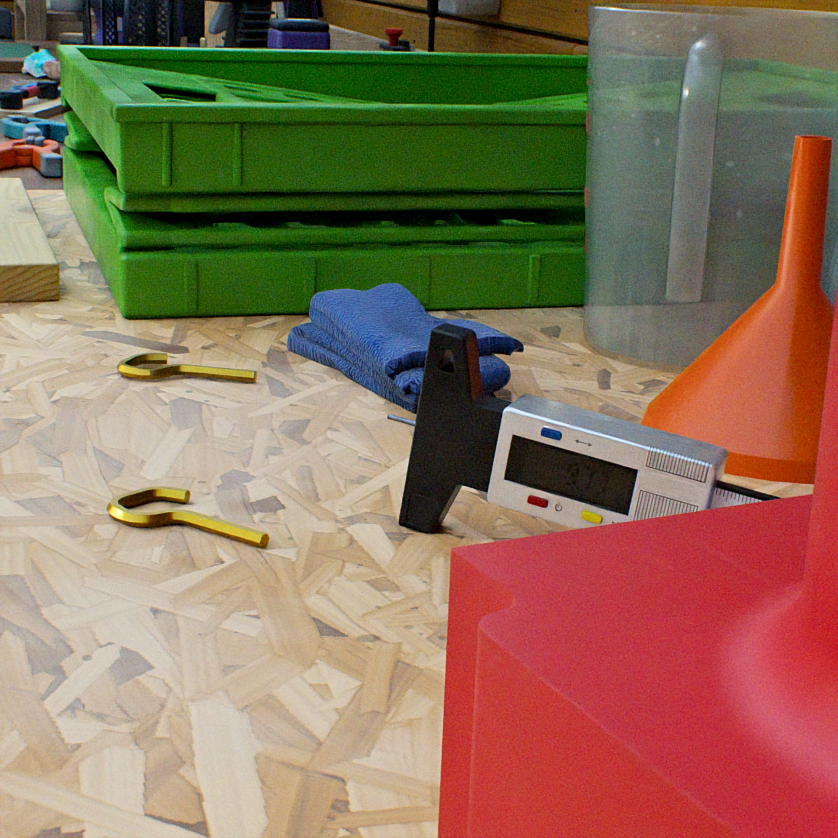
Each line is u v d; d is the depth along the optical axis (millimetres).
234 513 461
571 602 218
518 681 200
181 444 521
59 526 445
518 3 1707
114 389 581
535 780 199
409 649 376
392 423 553
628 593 221
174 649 372
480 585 228
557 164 718
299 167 685
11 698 345
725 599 221
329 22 2624
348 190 695
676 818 171
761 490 498
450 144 701
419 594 408
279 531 448
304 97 984
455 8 1755
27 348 632
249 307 697
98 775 315
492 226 726
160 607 394
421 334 601
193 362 621
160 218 702
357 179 694
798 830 163
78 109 855
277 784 314
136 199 676
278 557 429
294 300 702
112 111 658
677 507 416
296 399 577
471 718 235
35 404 559
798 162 521
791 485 504
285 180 685
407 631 386
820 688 182
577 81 1066
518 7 1708
